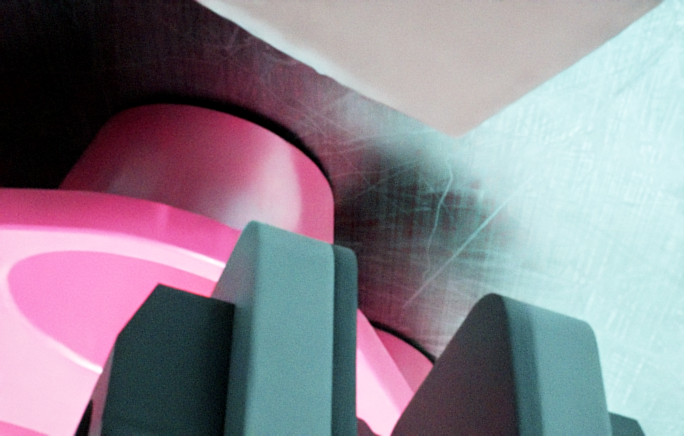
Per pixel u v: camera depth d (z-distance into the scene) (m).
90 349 0.323
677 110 0.260
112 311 0.327
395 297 0.347
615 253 0.306
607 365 0.351
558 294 0.327
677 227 0.292
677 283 0.311
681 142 0.268
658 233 0.296
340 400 0.083
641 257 0.305
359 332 0.282
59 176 0.335
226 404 0.085
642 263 0.307
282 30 0.180
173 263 0.266
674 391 0.354
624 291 0.319
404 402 0.305
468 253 0.321
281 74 0.279
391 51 0.178
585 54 0.169
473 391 0.096
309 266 0.090
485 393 0.094
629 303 0.323
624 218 0.294
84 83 0.299
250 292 0.087
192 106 0.293
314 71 0.276
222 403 0.085
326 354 0.085
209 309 0.090
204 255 0.261
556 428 0.088
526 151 0.282
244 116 0.295
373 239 0.326
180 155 0.284
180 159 0.283
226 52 0.277
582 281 0.320
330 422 0.082
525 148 0.281
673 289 0.313
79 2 0.275
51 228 0.266
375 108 0.282
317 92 0.282
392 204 0.311
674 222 0.291
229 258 0.097
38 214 0.268
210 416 0.084
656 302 0.320
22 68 0.299
